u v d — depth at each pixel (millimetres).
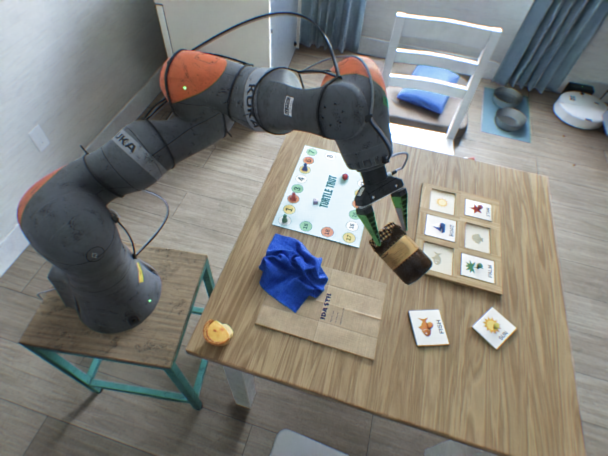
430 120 2463
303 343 927
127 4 2181
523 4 2556
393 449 1459
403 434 1491
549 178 2362
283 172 1261
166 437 1450
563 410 862
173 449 1428
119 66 2250
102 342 1078
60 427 1454
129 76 2360
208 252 1941
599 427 1537
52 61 1797
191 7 1937
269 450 1440
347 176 1238
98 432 1450
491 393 877
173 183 2204
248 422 1492
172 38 2094
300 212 1161
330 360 905
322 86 675
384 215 1172
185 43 2102
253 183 2231
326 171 1268
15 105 1672
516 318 990
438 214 1170
